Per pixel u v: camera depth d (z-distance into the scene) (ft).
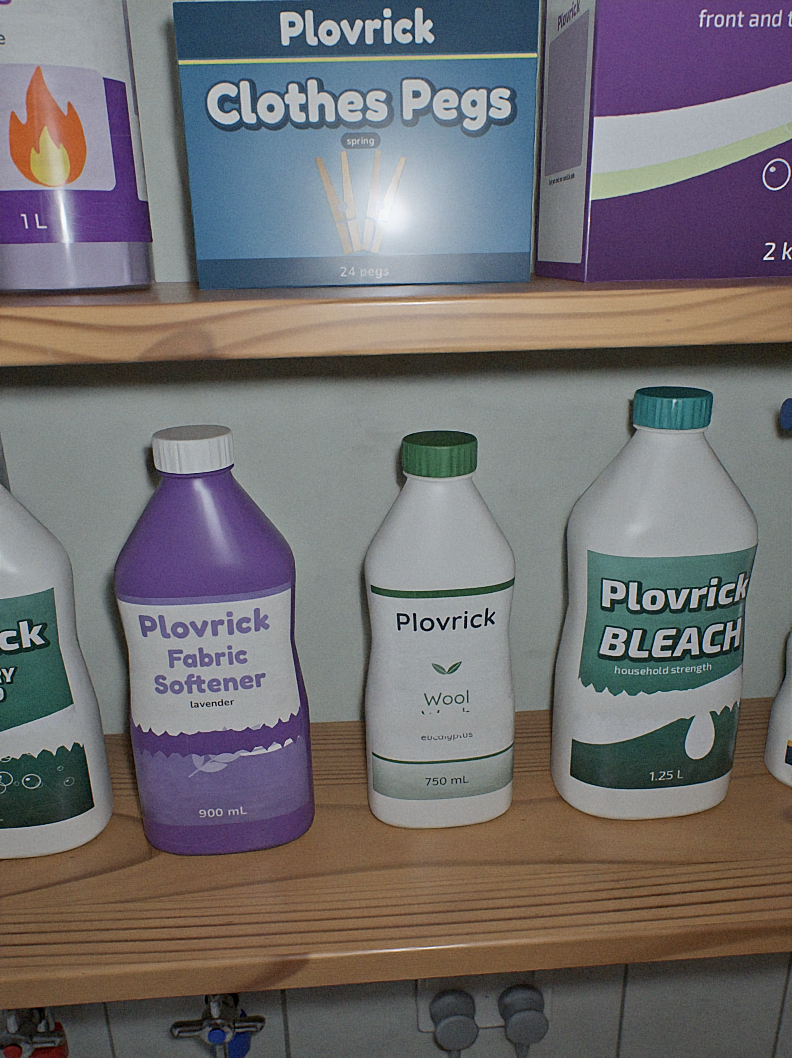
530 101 1.220
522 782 1.794
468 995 2.256
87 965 1.358
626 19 1.144
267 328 1.028
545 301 1.040
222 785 1.535
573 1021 2.451
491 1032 2.443
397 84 1.209
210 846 1.579
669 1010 2.464
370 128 1.228
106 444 1.809
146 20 1.551
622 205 1.224
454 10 1.179
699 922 1.416
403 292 1.108
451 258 1.291
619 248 1.245
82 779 1.584
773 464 1.931
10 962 1.368
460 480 1.460
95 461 1.820
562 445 1.880
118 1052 2.371
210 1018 2.030
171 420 1.802
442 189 1.258
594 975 2.397
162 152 1.626
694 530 1.468
